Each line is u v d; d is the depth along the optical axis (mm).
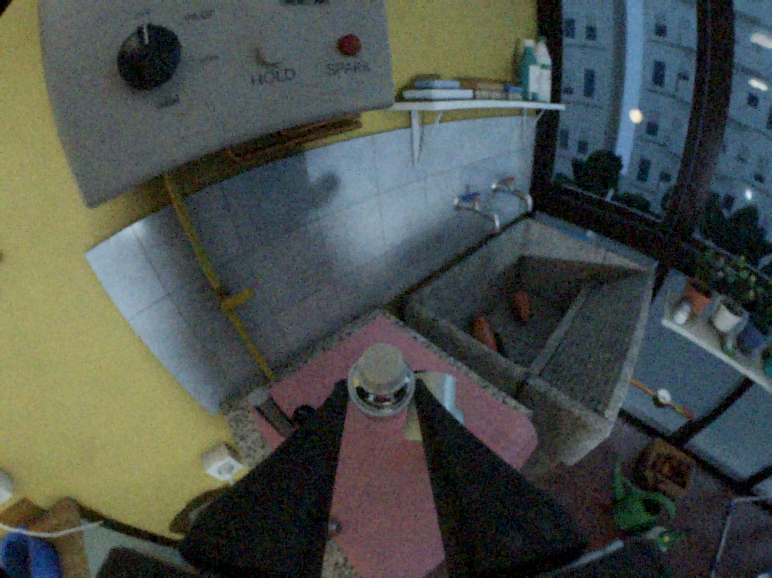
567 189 998
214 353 469
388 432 465
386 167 566
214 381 490
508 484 62
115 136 119
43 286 205
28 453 184
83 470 294
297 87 199
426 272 835
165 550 447
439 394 181
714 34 239
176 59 115
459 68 568
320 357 611
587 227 982
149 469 430
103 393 321
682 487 705
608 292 874
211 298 427
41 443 214
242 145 363
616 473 819
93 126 102
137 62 97
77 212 221
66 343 253
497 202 957
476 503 56
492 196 915
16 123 95
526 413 462
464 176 760
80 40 60
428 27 454
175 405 446
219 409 522
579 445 489
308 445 82
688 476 718
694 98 433
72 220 219
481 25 535
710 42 268
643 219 797
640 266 817
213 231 386
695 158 526
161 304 364
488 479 65
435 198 717
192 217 352
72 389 270
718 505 556
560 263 1101
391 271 725
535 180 1076
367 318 698
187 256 370
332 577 272
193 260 380
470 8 485
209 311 433
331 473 76
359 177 533
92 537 241
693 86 414
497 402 488
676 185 635
